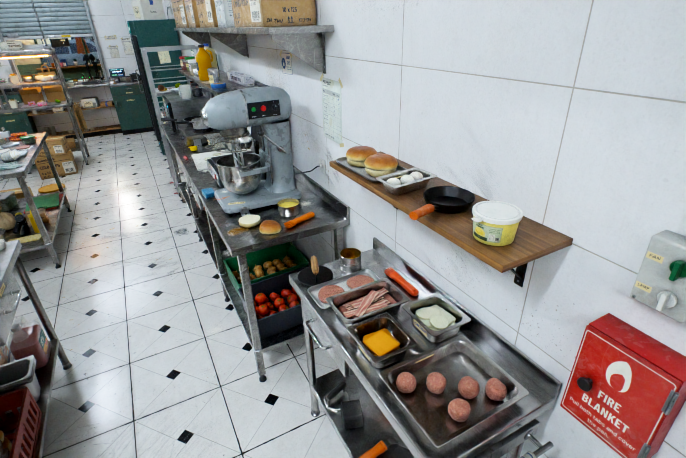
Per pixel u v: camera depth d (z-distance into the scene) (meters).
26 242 3.333
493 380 1.112
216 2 2.366
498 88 1.054
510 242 0.945
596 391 0.914
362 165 1.447
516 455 1.239
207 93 4.781
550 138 0.956
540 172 1.003
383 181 1.229
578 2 0.825
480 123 1.138
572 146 0.912
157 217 4.251
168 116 3.755
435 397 1.125
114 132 7.648
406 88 1.398
